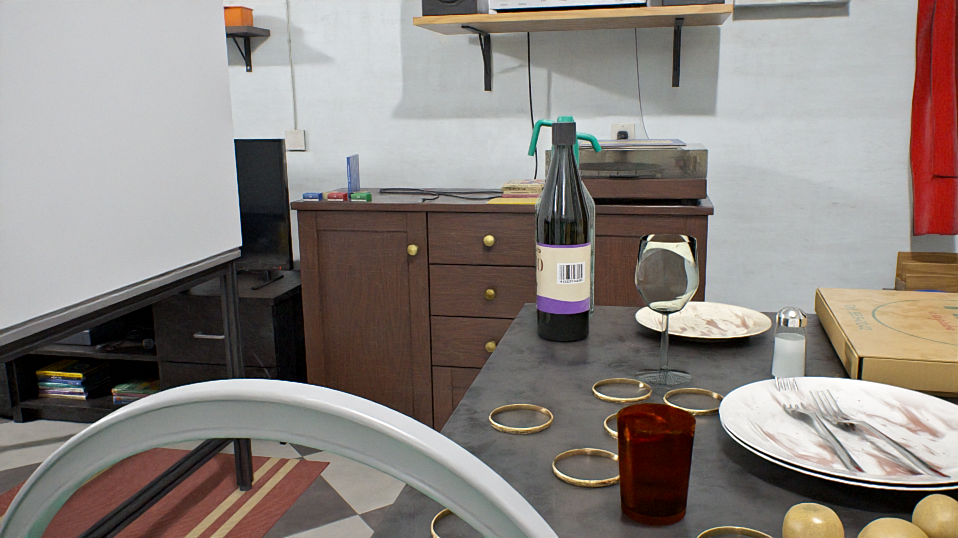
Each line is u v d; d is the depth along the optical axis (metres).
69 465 0.202
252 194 2.562
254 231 2.587
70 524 2.080
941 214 2.205
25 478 2.354
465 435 0.792
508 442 0.774
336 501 2.186
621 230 2.171
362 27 2.626
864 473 0.653
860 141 2.371
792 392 0.836
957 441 0.722
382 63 2.636
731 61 2.403
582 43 2.486
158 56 1.759
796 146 2.412
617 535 0.605
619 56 2.470
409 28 2.593
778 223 2.468
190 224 1.897
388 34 2.612
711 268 2.540
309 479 2.309
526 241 2.234
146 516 2.114
